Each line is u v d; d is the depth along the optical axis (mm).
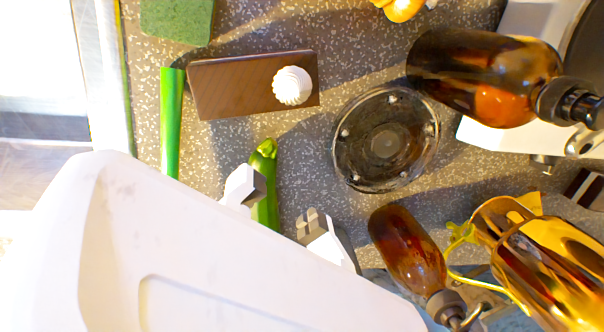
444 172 447
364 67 356
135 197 95
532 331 1018
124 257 82
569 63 306
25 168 423
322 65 346
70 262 68
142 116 335
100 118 326
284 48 331
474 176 462
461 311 314
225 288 100
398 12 292
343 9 324
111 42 295
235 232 118
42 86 445
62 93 453
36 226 71
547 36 300
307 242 197
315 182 414
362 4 325
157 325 81
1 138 465
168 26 276
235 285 104
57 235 70
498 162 458
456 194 471
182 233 101
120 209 89
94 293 69
